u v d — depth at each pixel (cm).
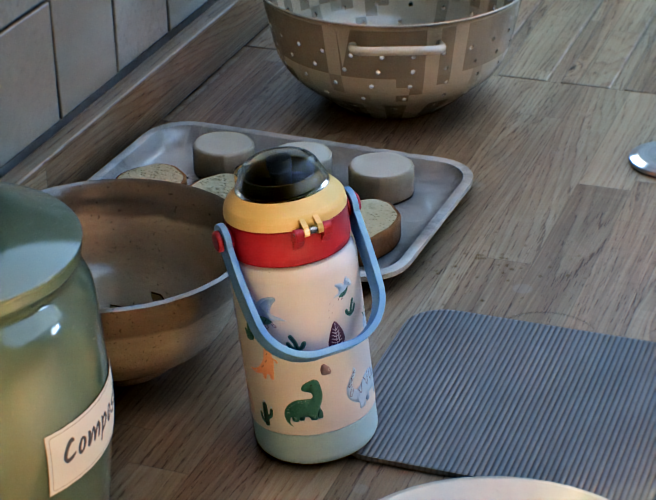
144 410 115.2
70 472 94.1
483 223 137.8
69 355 92.3
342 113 157.3
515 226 137.3
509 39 153.7
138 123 152.2
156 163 142.9
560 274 130.4
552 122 154.7
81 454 94.5
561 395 115.1
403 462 108.8
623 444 110.0
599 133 152.4
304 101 159.8
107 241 126.3
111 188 125.7
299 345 104.8
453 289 128.7
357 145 147.2
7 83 134.8
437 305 126.6
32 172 135.9
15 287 89.0
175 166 147.4
